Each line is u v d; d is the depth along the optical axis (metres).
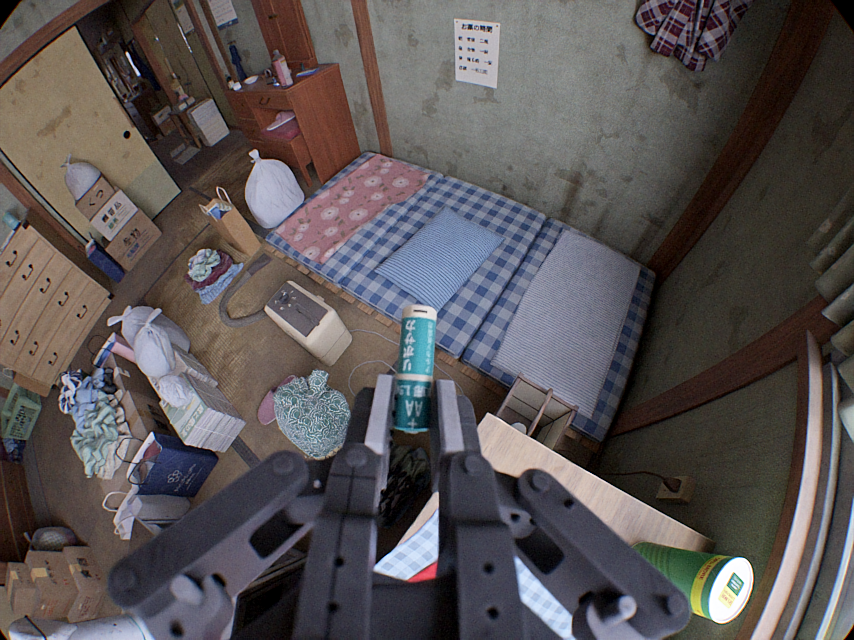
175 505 0.914
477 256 1.250
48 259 1.047
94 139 1.188
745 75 0.425
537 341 1.135
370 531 0.053
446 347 1.168
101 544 0.856
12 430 0.965
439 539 0.074
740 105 0.511
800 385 0.231
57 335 1.262
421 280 1.201
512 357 1.113
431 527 0.349
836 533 0.097
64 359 1.358
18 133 0.609
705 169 0.776
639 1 0.478
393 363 1.251
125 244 1.622
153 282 1.640
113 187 1.444
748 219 0.569
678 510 0.429
